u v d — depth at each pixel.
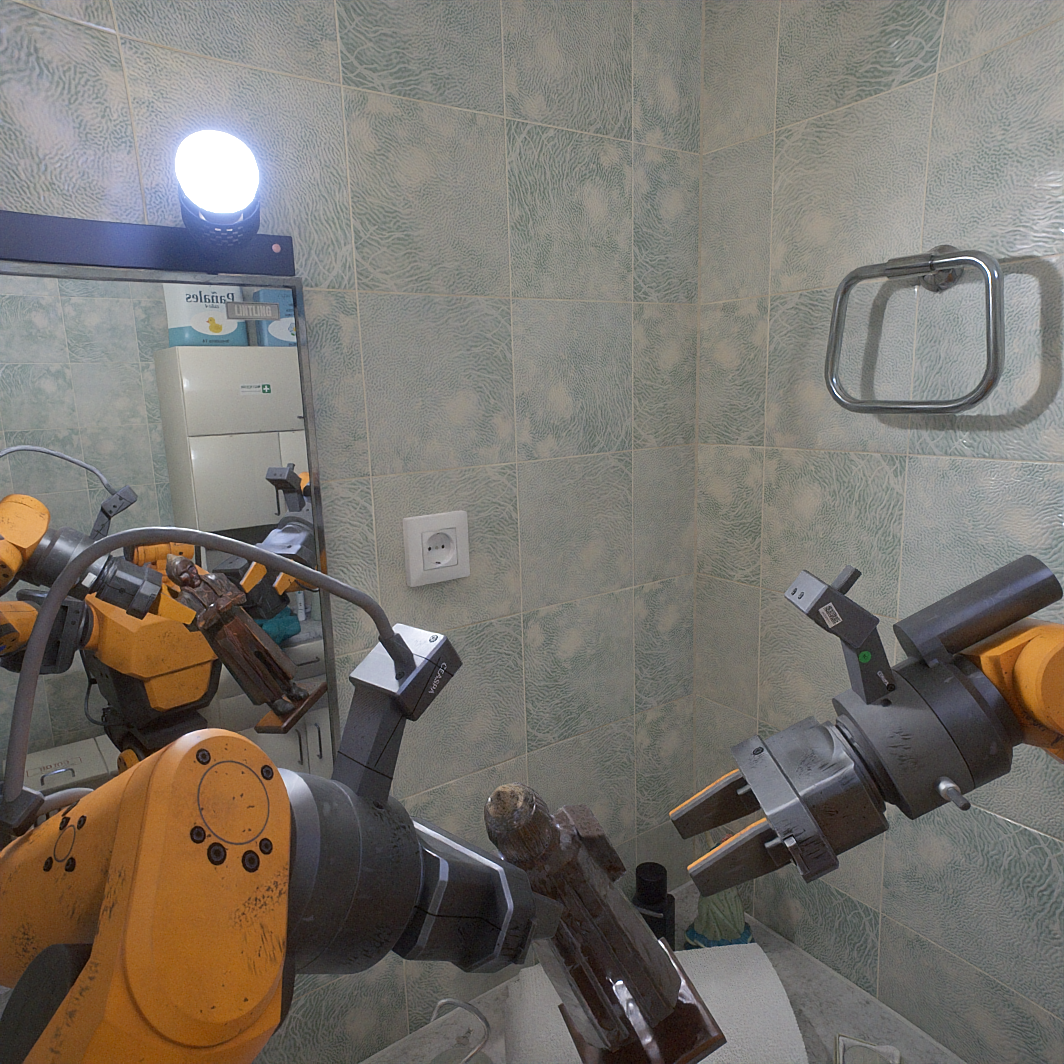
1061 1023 0.914
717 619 1.229
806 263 1.022
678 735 1.284
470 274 0.947
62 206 0.704
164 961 0.256
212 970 0.267
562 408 1.055
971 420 0.884
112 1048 0.244
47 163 0.695
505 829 0.465
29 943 0.311
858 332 0.977
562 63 0.980
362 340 0.880
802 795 0.493
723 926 1.125
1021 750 0.890
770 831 0.498
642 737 1.236
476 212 0.940
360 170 0.853
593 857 0.511
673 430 1.181
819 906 1.149
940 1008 1.021
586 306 1.054
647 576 1.193
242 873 0.295
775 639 1.144
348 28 0.825
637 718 1.223
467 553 0.986
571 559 1.101
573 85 0.993
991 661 0.494
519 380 1.009
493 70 0.927
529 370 1.015
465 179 0.926
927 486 0.934
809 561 1.079
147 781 0.291
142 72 0.726
